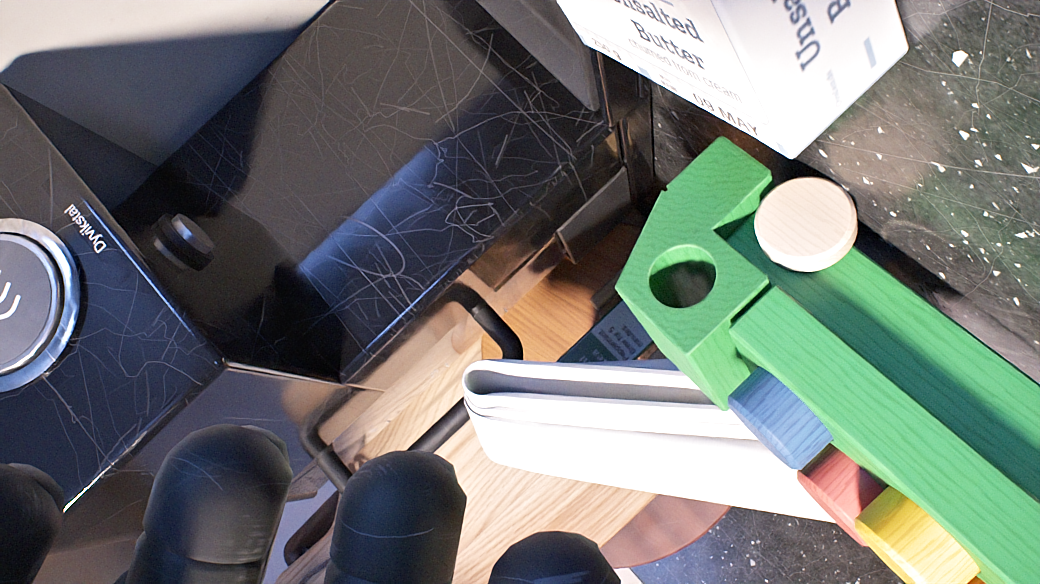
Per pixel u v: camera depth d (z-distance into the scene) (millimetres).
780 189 325
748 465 429
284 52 431
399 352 426
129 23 369
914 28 208
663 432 431
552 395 417
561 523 676
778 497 480
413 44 422
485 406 430
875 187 295
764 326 306
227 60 429
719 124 376
